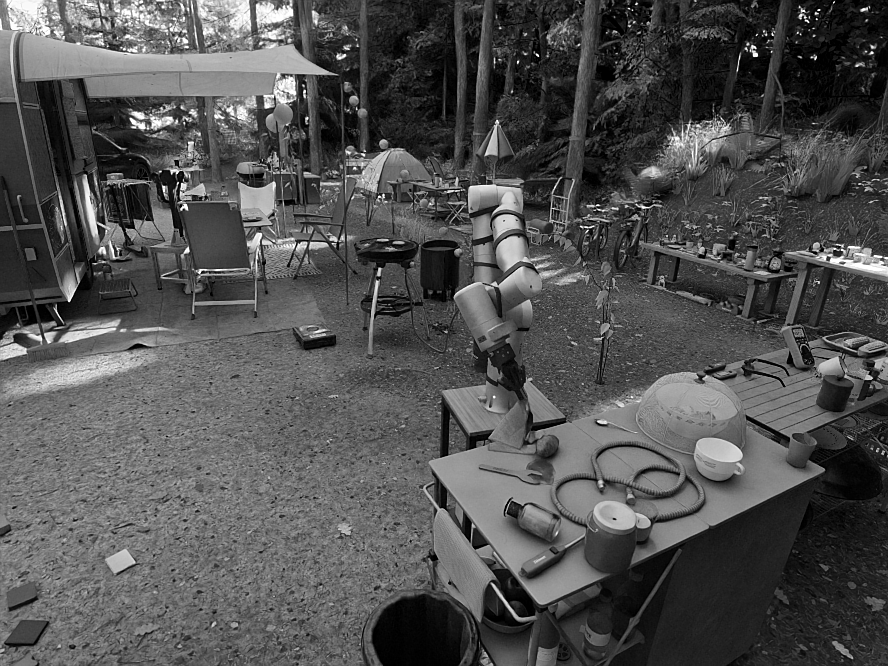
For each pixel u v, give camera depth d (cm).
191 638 181.6
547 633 119.0
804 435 142.9
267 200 798.6
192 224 452.3
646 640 138.8
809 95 998.7
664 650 142.6
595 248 732.1
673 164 850.1
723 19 877.4
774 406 185.7
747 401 189.0
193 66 401.9
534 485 139.6
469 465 147.4
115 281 518.2
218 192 626.4
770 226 650.5
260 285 582.6
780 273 498.8
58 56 360.7
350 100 452.2
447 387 365.3
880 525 239.6
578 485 139.8
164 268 643.9
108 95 651.5
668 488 139.0
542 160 1336.6
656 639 137.1
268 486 261.4
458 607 138.7
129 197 727.8
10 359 390.5
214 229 456.9
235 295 547.9
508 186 174.9
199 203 436.5
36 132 389.3
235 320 479.0
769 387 199.8
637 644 142.3
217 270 493.3
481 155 950.3
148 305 513.4
